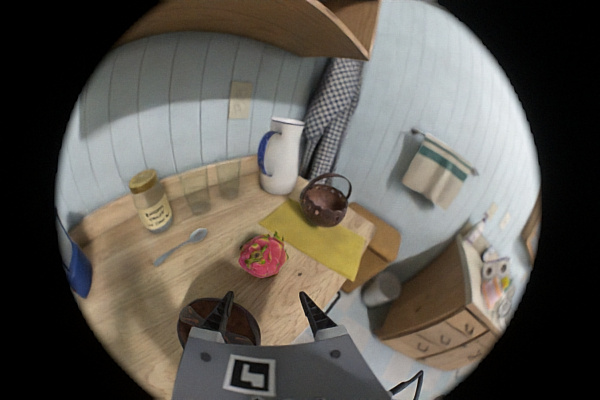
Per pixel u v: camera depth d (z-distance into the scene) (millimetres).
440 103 435
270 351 58
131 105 128
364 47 224
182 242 252
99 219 131
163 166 282
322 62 441
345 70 400
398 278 974
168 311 137
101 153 106
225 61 237
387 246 716
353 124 863
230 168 445
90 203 101
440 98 419
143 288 139
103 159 117
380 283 999
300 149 696
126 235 193
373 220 883
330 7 175
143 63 83
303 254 309
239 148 450
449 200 531
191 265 222
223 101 315
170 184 307
